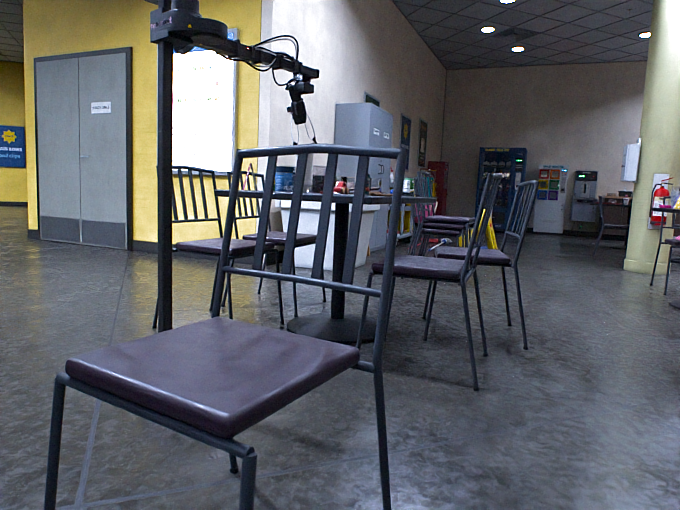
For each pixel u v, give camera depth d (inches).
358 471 52.05
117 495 45.99
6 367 75.58
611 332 112.12
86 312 109.62
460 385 77.08
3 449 52.63
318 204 177.05
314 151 42.53
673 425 65.57
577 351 96.89
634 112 393.06
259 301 128.05
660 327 118.45
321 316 109.98
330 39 219.89
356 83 252.75
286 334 39.35
